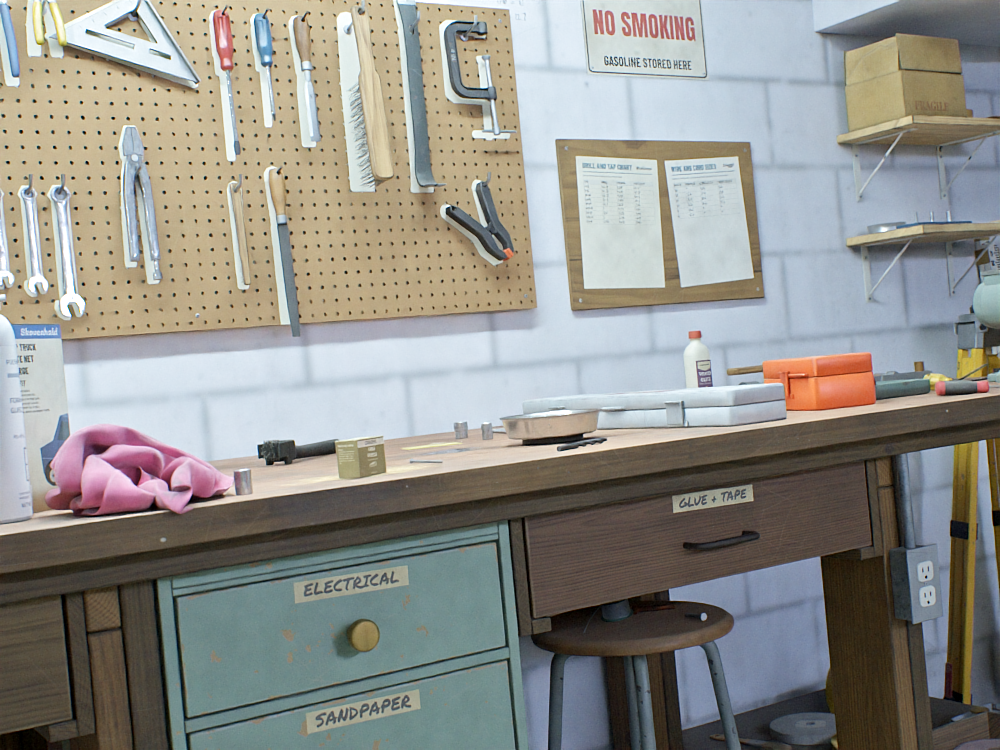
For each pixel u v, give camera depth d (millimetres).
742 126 2993
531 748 2616
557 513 1713
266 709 1492
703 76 2935
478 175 2582
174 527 1342
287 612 1511
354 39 2451
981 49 3454
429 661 1606
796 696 3001
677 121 2891
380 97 2385
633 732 2189
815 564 3051
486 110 2599
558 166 2709
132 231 2185
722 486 1865
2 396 1369
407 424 2502
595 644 1915
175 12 2271
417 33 2503
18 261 2114
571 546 1723
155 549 1331
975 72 3437
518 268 2622
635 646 1896
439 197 2533
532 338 2662
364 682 1558
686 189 2880
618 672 2659
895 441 2002
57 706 1369
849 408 2047
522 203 2638
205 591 1471
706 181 2911
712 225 2915
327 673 1534
